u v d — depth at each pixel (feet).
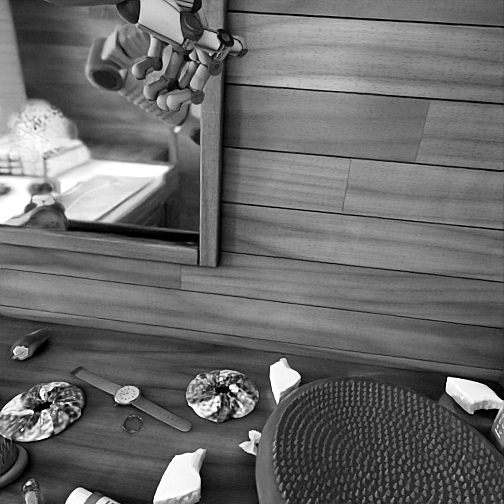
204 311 2.392
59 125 1.968
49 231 2.224
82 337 2.448
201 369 2.258
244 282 2.268
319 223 2.056
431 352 2.315
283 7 1.664
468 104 1.734
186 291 2.346
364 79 1.742
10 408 1.875
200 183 1.976
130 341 2.443
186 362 2.303
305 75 1.765
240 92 1.830
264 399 2.083
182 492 1.499
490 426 2.015
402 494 1.552
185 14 1.041
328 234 2.076
